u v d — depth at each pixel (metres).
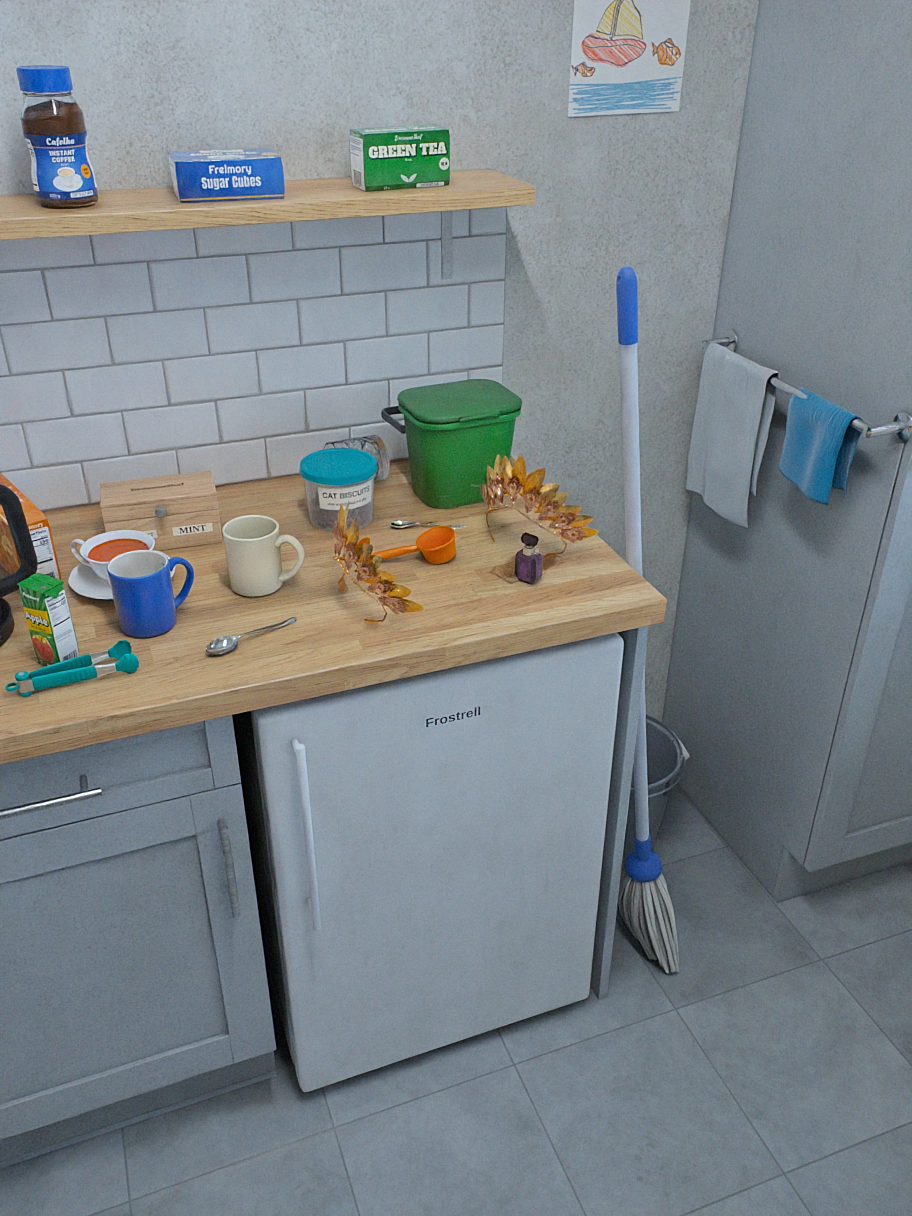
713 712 2.310
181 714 1.306
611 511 2.178
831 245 1.702
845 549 1.803
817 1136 1.779
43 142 1.377
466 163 1.721
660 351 2.031
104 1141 1.769
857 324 1.679
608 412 2.056
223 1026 1.679
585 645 1.531
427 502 1.764
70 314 1.611
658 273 1.946
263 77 1.554
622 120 1.780
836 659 1.880
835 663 1.884
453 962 1.764
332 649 1.393
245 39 1.523
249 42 1.526
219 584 1.540
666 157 1.841
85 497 1.759
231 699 1.321
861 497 1.742
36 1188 1.704
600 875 1.797
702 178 1.885
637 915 1.993
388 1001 1.752
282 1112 1.811
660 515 2.231
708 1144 1.765
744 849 2.296
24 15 1.419
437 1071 1.877
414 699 1.455
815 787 2.010
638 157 1.823
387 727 1.462
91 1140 1.771
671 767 2.280
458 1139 1.770
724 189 1.911
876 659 1.836
